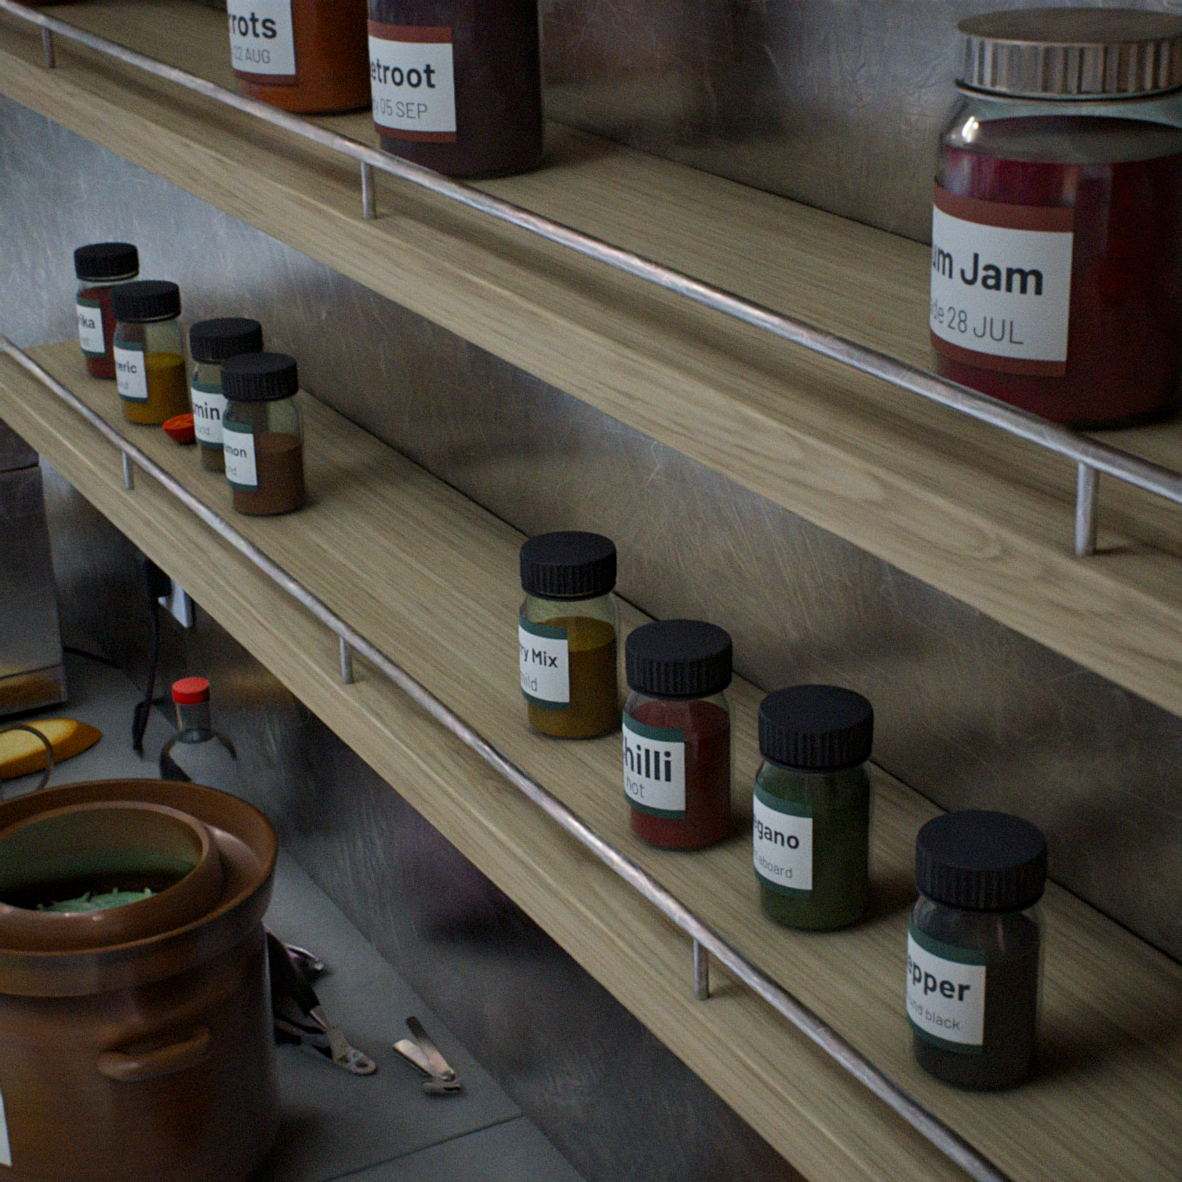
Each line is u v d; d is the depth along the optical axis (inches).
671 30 45.93
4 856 60.45
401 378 61.59
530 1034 62.76
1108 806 38.57
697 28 45.06
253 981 59.06
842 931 38.91
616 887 40.48
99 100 55.03
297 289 67.10
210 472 61.54
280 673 51.65
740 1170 53.24
